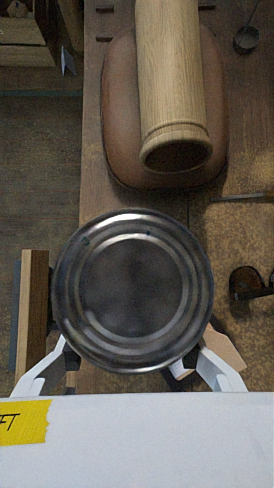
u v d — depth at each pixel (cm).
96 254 12.2
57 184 117.2
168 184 32.6
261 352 33.6
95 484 6.6
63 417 8.3
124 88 31.3
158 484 6.7
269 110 37.5
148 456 7.3
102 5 39.1
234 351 28.1
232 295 31.4
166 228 12.6
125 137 30.6
